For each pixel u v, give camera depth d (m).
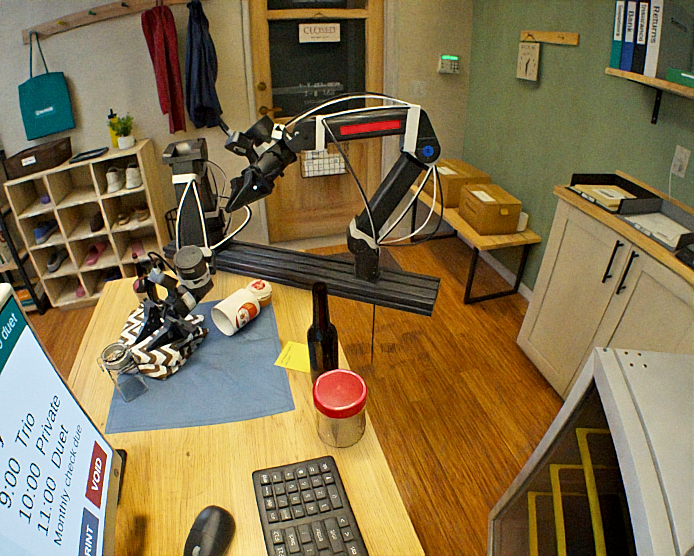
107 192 1.829
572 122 1.547
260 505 0.487
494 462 1.300
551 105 1.652
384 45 2.168
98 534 0.306
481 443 1.380
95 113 1.808
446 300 2.189
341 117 0.726
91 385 0.689
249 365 0.754
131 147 1.797
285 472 0.532
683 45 0.794
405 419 1.505
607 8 1.104
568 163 1.647
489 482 1.230
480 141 2.360
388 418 1.513
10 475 0.205
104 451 0.389
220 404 0.668
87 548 0.273
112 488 0.380
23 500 0.210
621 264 1.068
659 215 1.096
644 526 0.342
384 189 0.804
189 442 0.595
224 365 0.753
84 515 0.294
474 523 1.100
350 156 2.589
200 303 0.934
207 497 0.510
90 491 0.324
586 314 1.274
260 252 1.069
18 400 0.247
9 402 0.233
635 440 0.451
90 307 2.164
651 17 0.763
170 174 2.164
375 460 0.573
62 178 1.817
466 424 1.464
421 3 1.936
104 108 1.812
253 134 0.714
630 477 0.417
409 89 2.256
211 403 0.670
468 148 2.521
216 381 0.717
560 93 1.565
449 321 2.029
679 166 1.015
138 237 2.294
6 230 1.723
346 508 0.490
